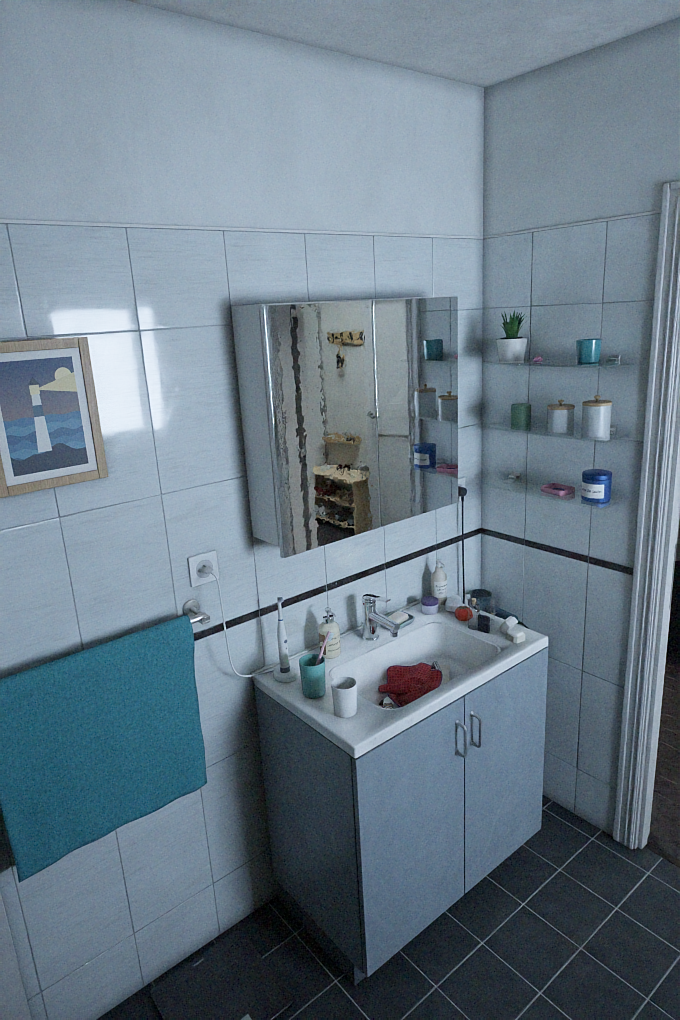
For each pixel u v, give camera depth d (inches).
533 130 79.11
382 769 65.85
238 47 62.12
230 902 81.24
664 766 105.78
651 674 82.92
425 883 74.33
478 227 86.98
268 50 64.06
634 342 75.15
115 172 57.29
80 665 59.66
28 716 57.35
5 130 51.60
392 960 76.80
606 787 91.60
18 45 51.11
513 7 60.68
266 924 82.20
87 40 54.05
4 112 51.34
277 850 81.57
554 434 85.84
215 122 62.06
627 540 81.10
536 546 91.93
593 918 80.60
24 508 57.60
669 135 67.81
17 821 58.57
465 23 63.57
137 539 64.79
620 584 83.14
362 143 72.96
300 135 67.95
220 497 69.79
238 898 81.96
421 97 76.98
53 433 57.33
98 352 59.12
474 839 79.16
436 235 82.29
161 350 62.79
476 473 96.06
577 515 85.79
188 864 76.10
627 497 79.88
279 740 74.59
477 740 75.64
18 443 55.70
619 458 79.60
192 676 67.19
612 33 67.97
